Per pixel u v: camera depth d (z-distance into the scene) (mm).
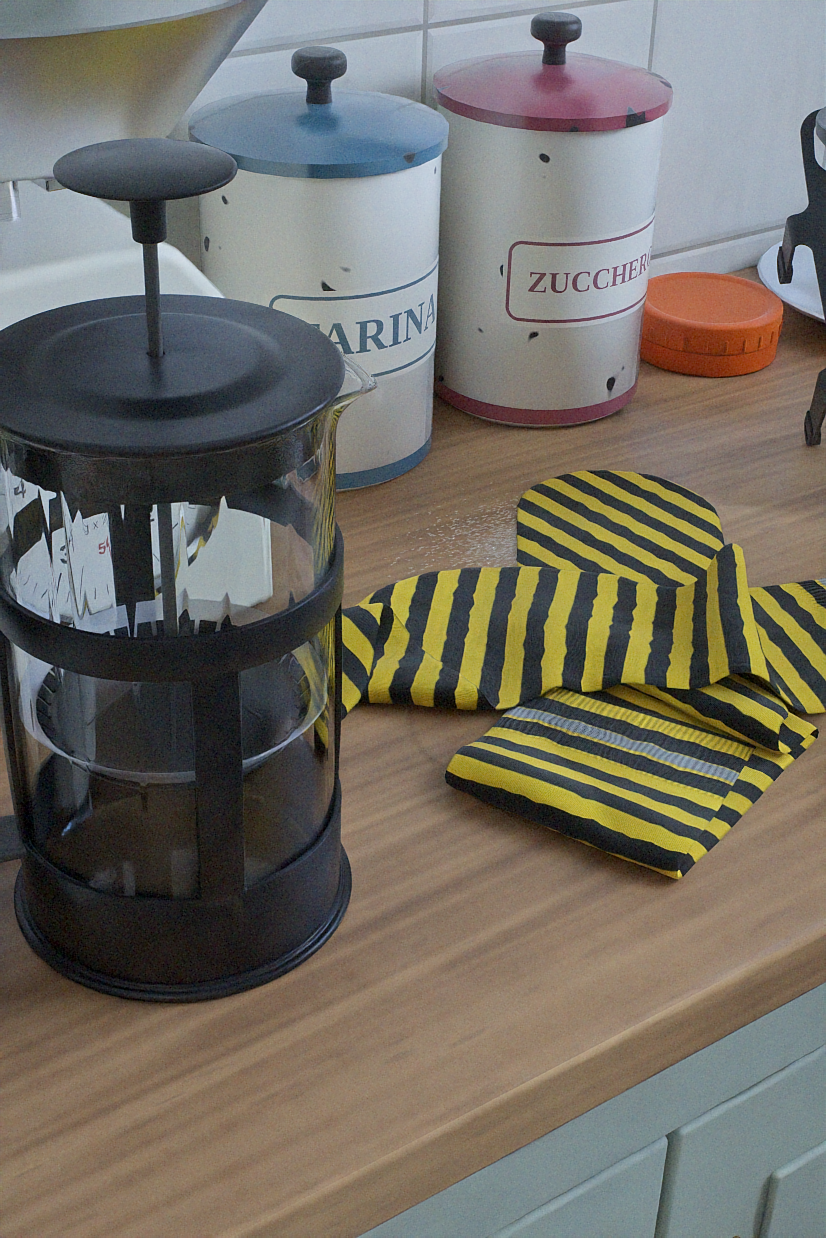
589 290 840
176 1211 471
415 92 881
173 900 519
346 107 763
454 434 870
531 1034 529
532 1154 629
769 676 660
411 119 766
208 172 446
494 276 839
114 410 455
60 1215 469
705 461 853
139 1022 529
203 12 539
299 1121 498
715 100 1001
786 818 620
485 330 855
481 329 856
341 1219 490
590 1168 658
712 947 563
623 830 597
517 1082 513
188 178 442
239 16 561
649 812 605
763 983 566
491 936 565
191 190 438
